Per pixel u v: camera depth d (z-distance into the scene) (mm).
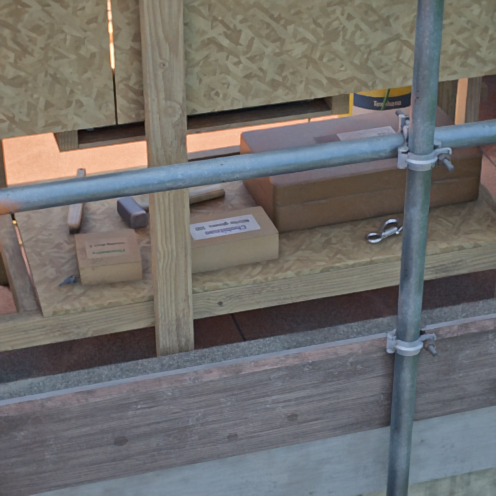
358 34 2802
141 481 3005
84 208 3332
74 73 2671
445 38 2864
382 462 3180
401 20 2813
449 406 3095
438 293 3458
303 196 3195
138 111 2752
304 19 2750
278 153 2655
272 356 2980
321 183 3192
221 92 2782
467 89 3974
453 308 3137
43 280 3068
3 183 3345
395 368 2955
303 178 3188
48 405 2790
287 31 2753
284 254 3155
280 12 2727
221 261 3095
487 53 2912
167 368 2951
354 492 3205
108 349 3263
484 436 3230
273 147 3317
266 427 2975
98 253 3068
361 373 2972
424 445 3190
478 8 2849
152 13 2600
